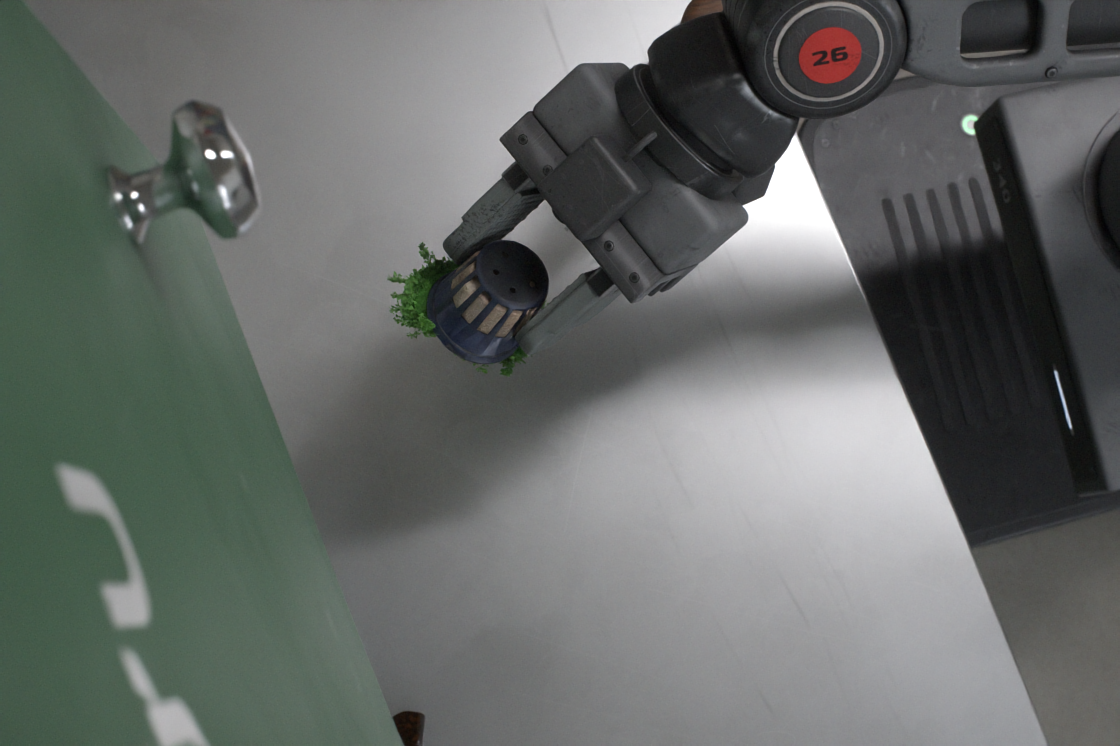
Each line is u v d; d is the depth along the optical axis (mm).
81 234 343
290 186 1057
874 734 1022
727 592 1031
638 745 1019
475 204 801
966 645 1030
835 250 1059
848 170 1679
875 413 1047
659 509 1037
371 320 1048
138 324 372
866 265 1667
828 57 720
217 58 1067
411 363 1045
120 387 322
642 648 1026
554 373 1046
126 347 346
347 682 491
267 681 356
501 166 1062
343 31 1071
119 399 317
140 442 321
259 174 1058
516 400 1043
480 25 1073
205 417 420
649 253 766
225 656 321
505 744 1017
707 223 754
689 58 750
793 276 1057
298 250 1052
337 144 1061
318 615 487
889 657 1028
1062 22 727
